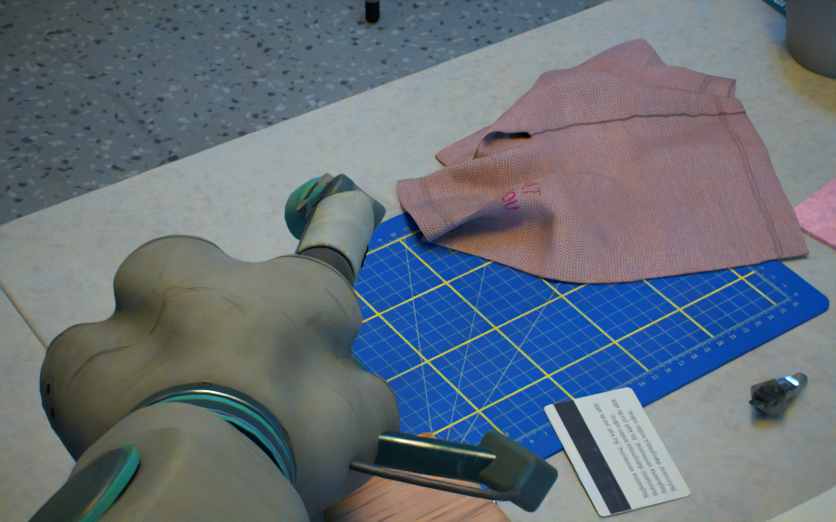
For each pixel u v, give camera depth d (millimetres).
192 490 518
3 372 1169
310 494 659
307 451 650
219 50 2718
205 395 622
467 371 1167
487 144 1300
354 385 674
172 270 664
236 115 2607
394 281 1227
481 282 1227
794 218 1269
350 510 755
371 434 674
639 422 1135
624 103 1331
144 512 507
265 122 2596
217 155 1325
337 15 2784
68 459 1116
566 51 1418
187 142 2563
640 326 1197
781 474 1110
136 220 1274
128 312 670
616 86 1331
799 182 1307
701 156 1308
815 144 1337
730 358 1177
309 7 2799
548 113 1320
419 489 763
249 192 1296
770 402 1131
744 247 1249
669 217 1267
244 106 2622
